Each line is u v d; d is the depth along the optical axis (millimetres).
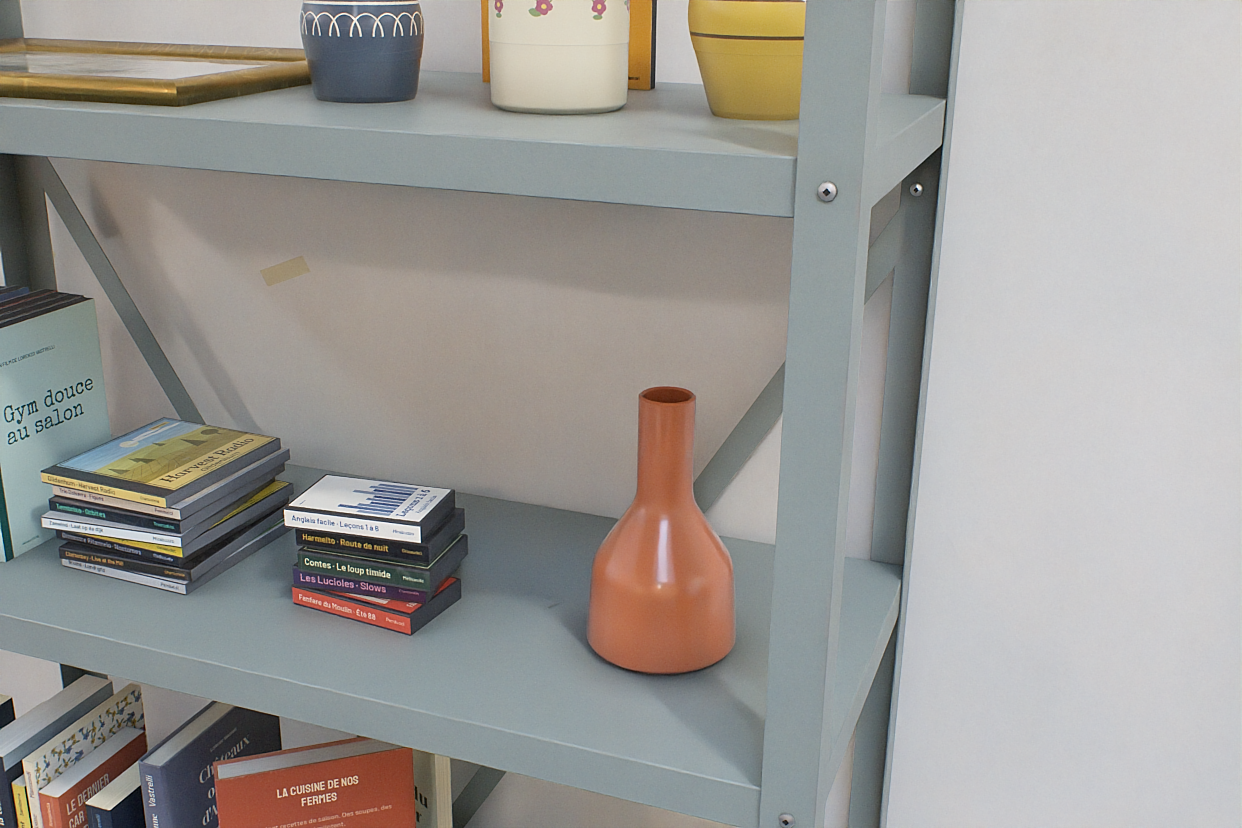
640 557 914
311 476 1268
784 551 749
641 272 1140
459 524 1024
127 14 1246
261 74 936
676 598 907
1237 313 980
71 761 1165
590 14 818
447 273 1209
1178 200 971
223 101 882
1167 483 1036
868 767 1172
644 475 917
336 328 1271
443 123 789
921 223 1011
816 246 688
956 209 1030
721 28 797
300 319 1282
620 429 1194
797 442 726
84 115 833
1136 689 1096
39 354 1090
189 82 863
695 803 827
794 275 697
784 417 724
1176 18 935
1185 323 995
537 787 1355
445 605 1015
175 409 1331
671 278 1132
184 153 815
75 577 1061
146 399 1383
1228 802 1098
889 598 1045
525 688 911
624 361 1172
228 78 899
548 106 832
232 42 1215
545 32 817
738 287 1113
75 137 841
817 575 746
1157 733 1101
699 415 1162
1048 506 1075
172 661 953
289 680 918
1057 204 1002
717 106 831
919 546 1126
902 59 1010
